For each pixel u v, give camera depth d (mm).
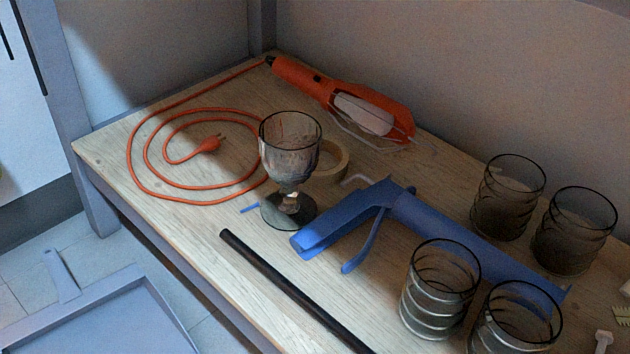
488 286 698
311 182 814
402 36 944
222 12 1105
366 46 1016
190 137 895
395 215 747
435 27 886
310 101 984
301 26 1121
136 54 1005
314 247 727
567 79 767
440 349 630
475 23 830
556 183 861
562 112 797
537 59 786
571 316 670
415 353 625
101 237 1036
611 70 719
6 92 862
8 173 937
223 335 902
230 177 828
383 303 673
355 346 613
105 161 843
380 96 864
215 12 1092
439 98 950
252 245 732
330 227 719
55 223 1061
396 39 956
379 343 632
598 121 764
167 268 997
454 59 889
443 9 859
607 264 733
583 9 708
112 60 974
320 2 1049
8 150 915
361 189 821
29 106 902
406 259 725
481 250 677
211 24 1100
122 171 828
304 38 1132
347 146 894
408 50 949
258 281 689
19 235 1015
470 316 664
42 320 840
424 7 883
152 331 898
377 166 861
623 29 684
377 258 725
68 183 1037
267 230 753
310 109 966
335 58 1093
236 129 915
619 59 705
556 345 640
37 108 915
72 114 852
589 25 712
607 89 734
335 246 737
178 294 957
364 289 687
